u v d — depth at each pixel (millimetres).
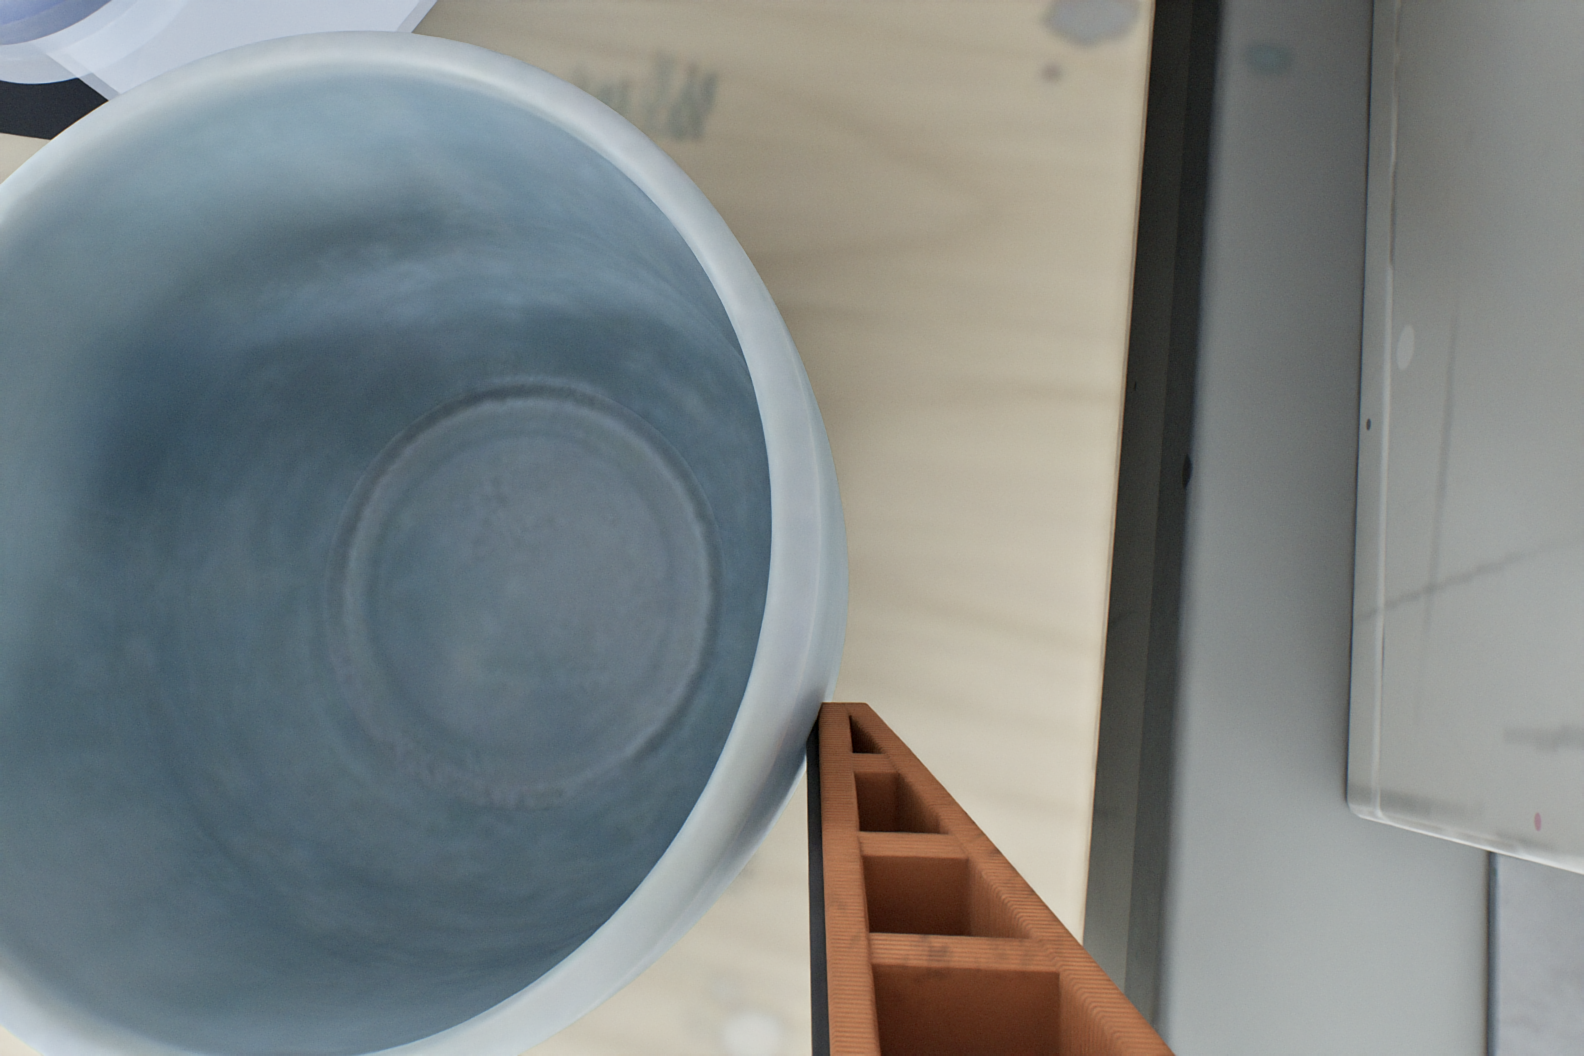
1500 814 153
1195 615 217
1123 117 181
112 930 115
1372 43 235
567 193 135
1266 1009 199
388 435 183
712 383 163
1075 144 181
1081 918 158
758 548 163
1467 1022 193
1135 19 184
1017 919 79
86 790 132
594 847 157
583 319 172
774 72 195
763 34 197
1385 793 188
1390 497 199
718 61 197
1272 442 221
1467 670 166
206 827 146
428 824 165
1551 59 163
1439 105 198
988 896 83
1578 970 190
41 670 135
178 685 158
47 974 102
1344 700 208
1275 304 227
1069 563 167
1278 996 200
